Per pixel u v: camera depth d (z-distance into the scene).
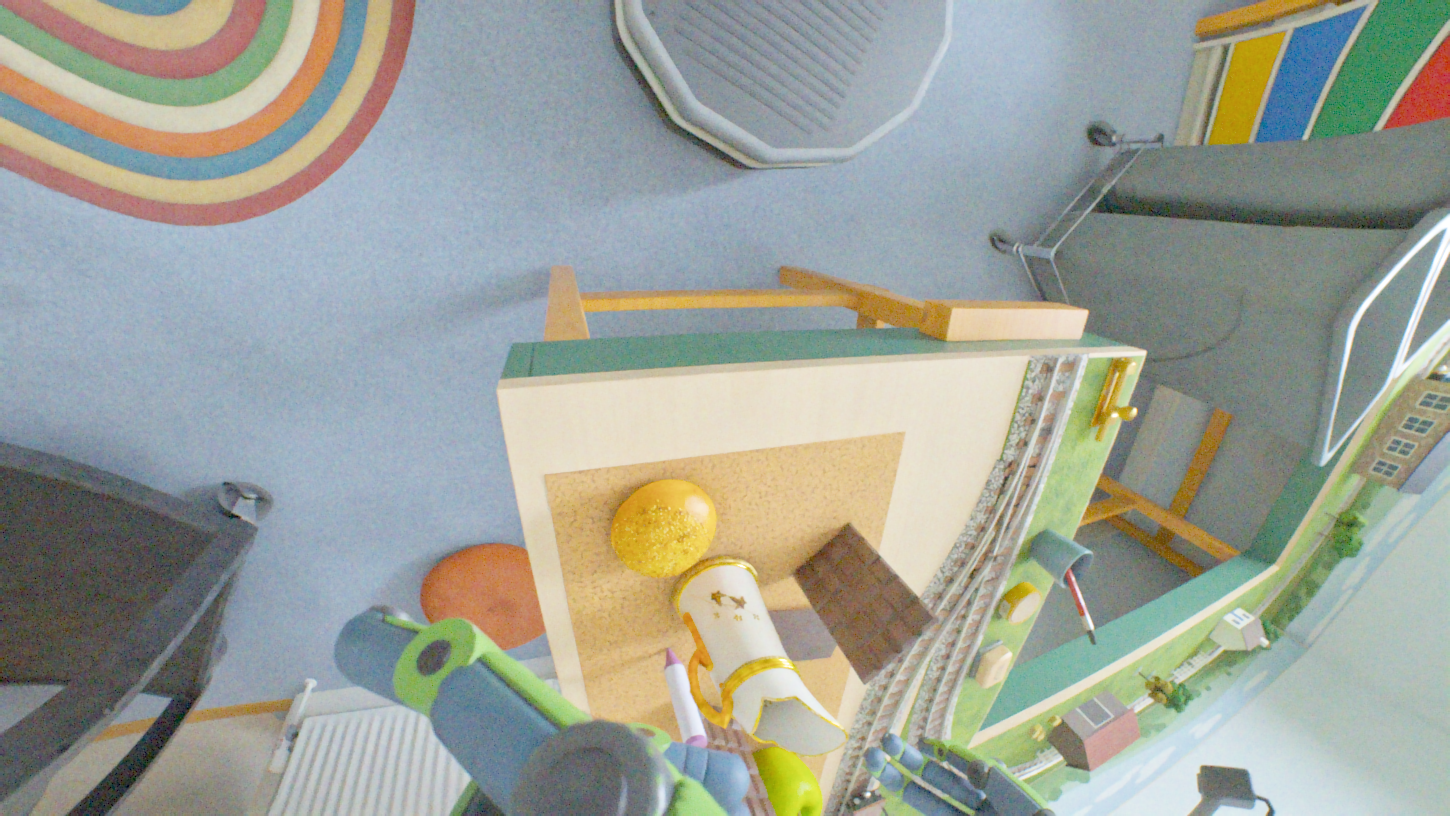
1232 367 0.936
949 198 1.248
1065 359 0.422
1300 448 1.499
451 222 0.893
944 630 0.540
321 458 0.983
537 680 0.075
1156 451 2.035
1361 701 1.289
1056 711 0.893
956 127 1.164
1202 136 1.361
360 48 0.709
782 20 0.715
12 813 0.446
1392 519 1.251
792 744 0.300
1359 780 1.072
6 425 0.729
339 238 0.829
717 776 0.112
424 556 1.172
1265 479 1.621
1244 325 0.833
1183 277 0.909
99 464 0.803
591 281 1.039
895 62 0.803
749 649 0.311
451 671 0.073
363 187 0.809
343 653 0.083
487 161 0.869
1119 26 1.181
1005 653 0.606
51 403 0.737
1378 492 1.278
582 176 0.942
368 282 0.881
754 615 0.337
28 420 0.735
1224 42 1.213
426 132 0.810
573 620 0.361
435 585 1.121
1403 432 1.032
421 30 0.733
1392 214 0.687
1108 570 1.958
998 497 0.475
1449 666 1.185
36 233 0.646
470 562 1.134
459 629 0.080
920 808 0.321
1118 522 2.169
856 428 0.375
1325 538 1.400
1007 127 1.211
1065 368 0.426
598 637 0.377
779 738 0.304
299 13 0.651
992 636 0.617
